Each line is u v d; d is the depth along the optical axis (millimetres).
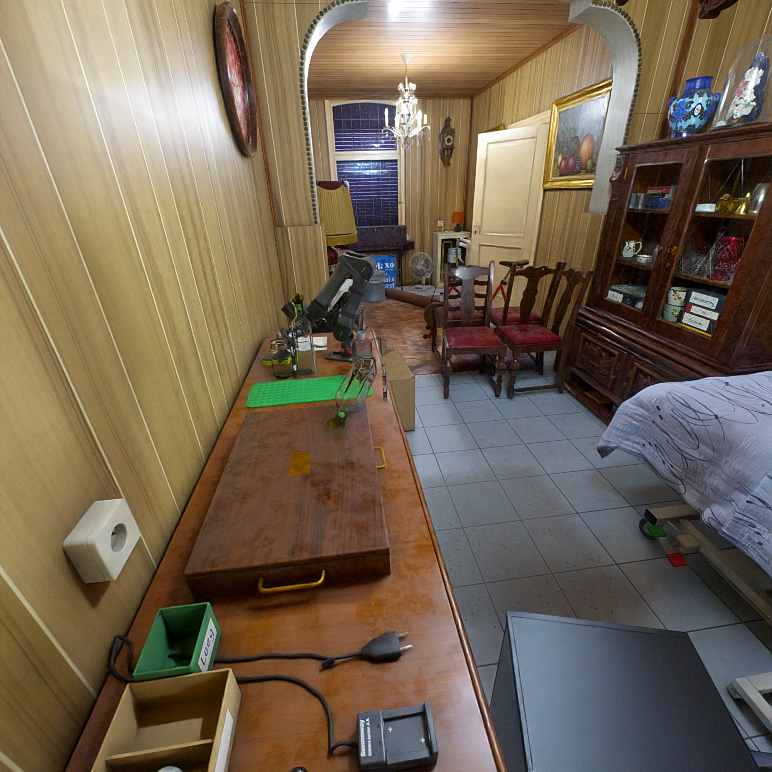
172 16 1003
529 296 3125
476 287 4983
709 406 1403
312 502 722
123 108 721
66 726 467
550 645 825
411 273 6369
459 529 1862
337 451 862
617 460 2293
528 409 2850
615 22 2209
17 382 440
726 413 1351
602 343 2632
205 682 478
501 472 2227
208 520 689
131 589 622
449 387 3203
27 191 477
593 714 714
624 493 2047
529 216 4143
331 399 1214
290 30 2000
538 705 729
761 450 1208
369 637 564
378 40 3394
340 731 466
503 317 3213
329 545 633
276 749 452
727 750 663
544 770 647
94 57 642
